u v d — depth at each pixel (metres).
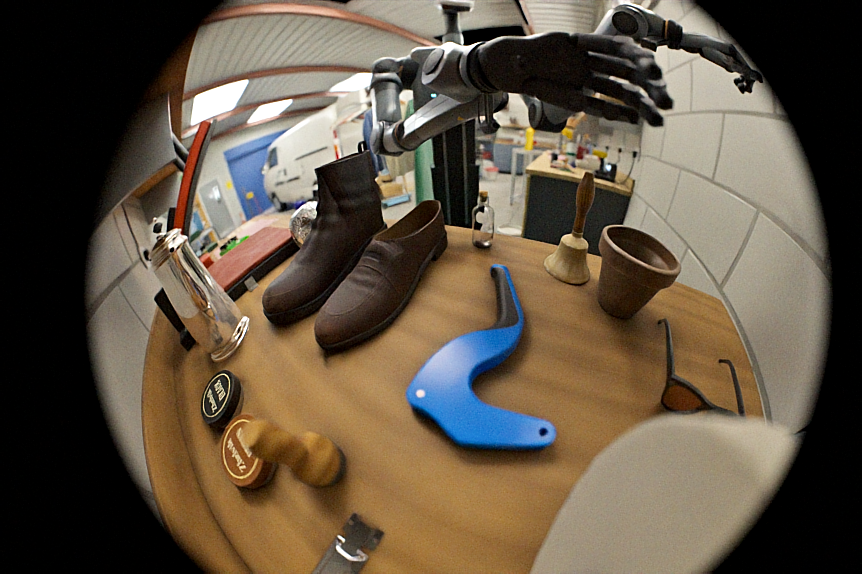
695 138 0.285
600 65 0.086
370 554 0.076
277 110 3.578
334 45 1.644
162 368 0.120
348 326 0.218
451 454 0.146
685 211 0.420
